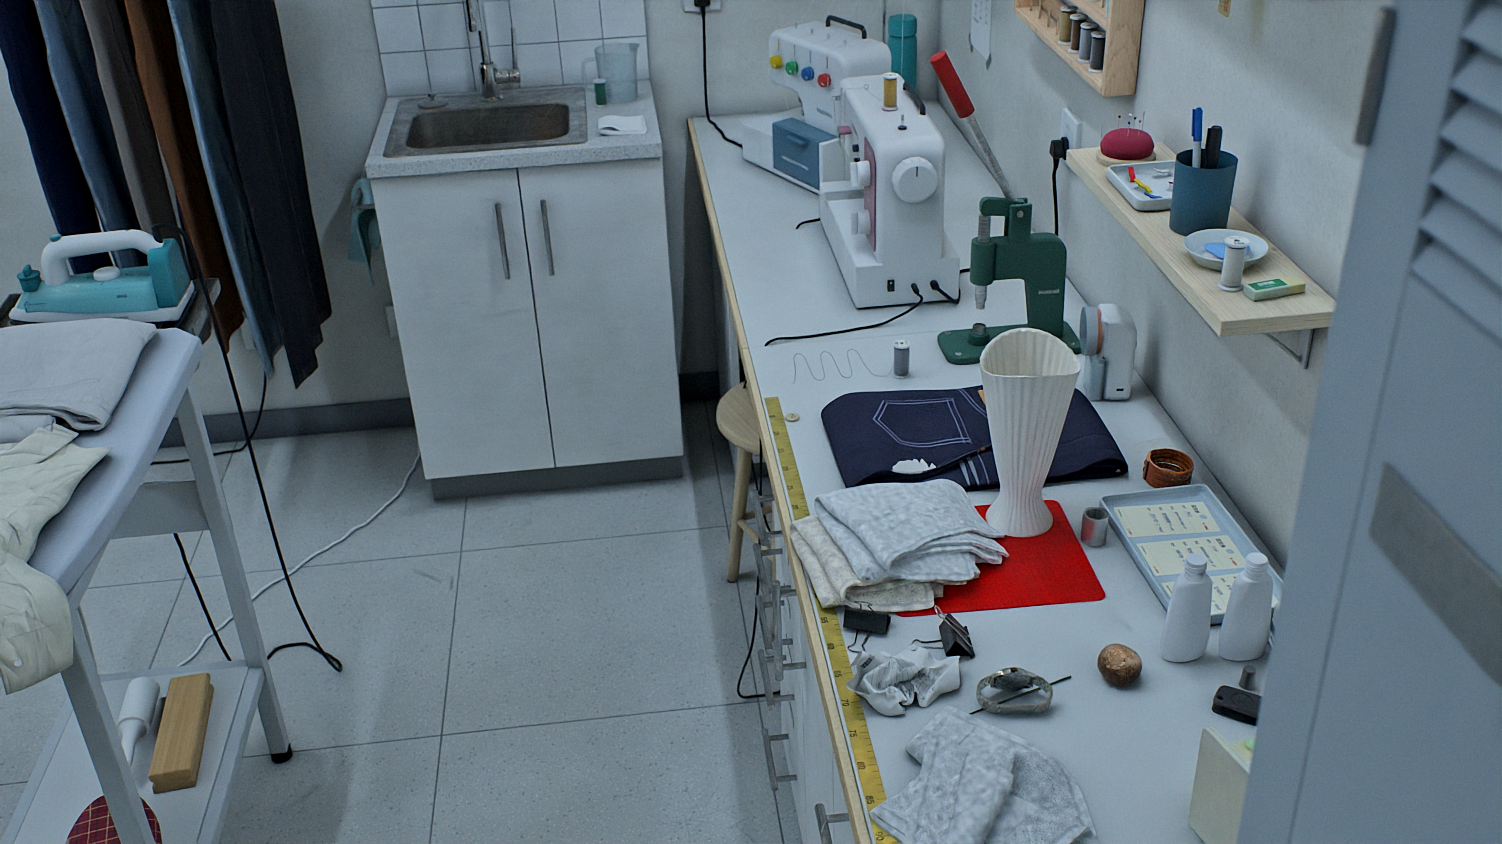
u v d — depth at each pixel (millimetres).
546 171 2980
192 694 2436
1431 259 615
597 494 3408
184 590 3146
